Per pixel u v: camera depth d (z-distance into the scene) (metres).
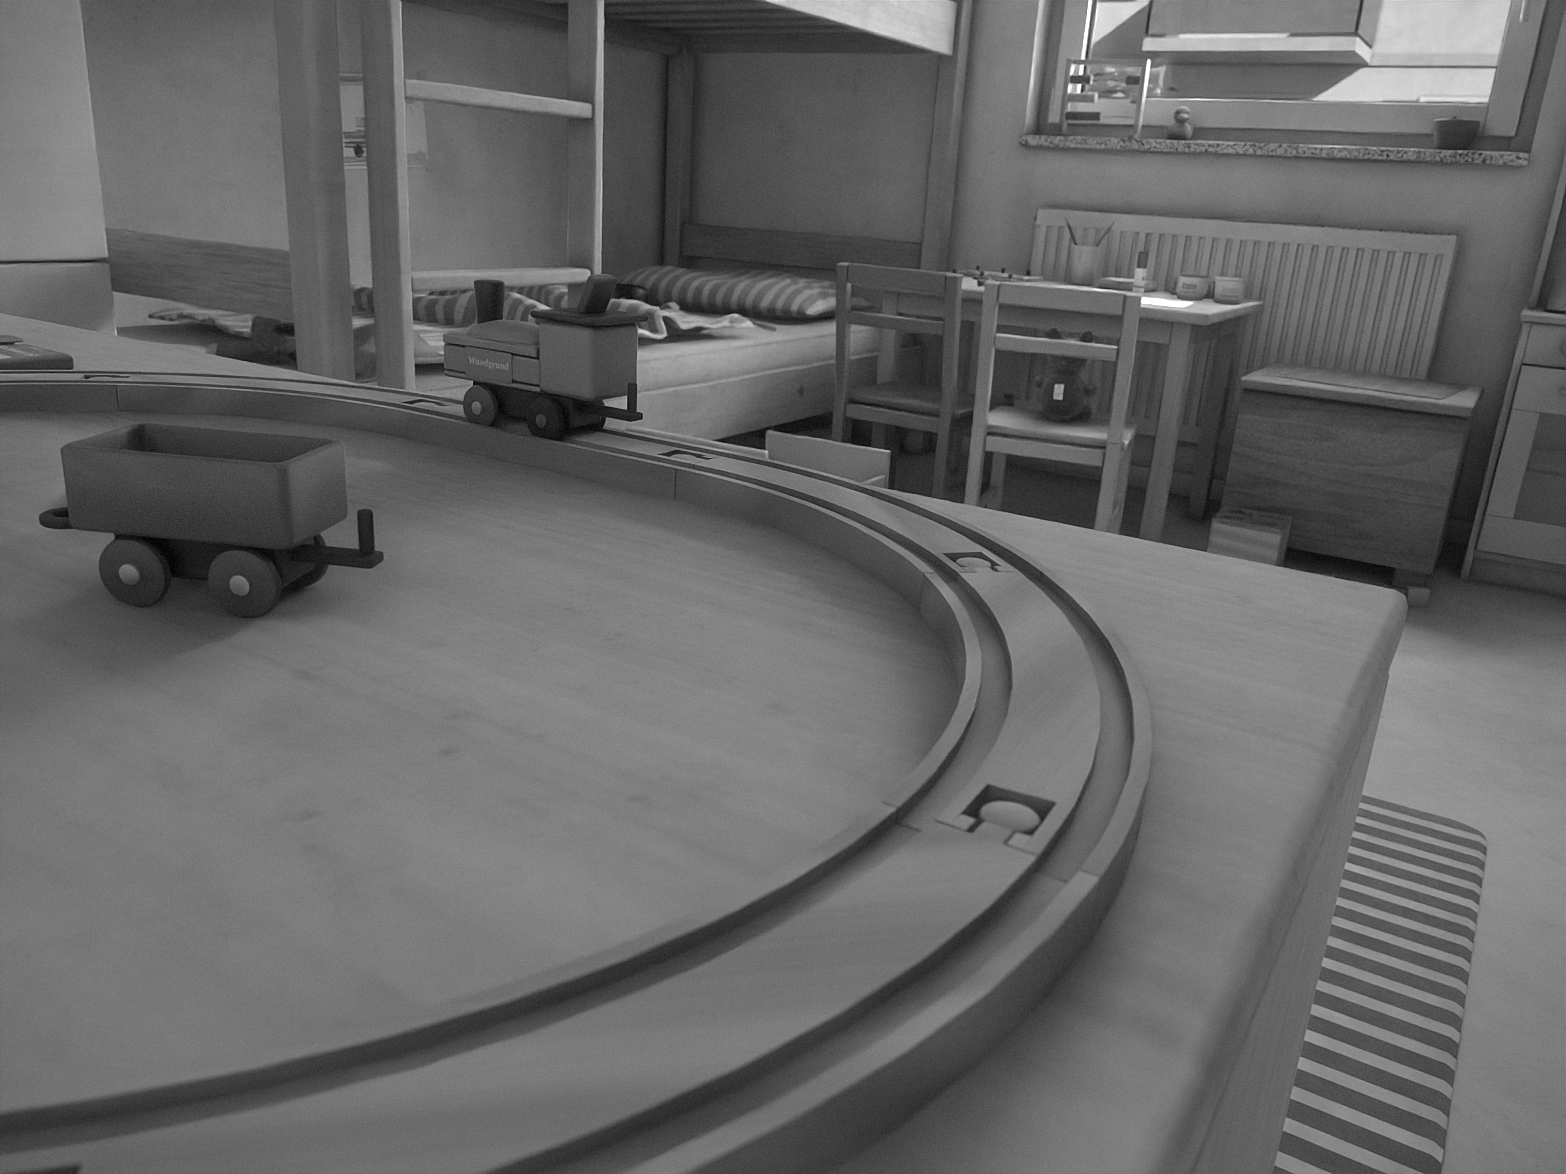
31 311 1.780
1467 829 1.534
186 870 0.201
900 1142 0.153
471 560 0.367
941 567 0.356
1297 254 2.896
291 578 0.316
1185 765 0.261
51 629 0.295
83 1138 0.134
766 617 0.334
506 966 0.182
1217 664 0.321
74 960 0.177
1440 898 1.373
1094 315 2.585
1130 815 0.213
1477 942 1.303
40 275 1.780
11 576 0.329
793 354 2.905
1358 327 2.864
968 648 0.287
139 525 0.302
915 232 3.499
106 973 0.174
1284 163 2.949
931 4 3.063
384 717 0.260
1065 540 0.430
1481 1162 0.996
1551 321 2.439
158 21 2.399
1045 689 0.266
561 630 0.316
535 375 0.480
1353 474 2.536
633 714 0.269
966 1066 0.165
